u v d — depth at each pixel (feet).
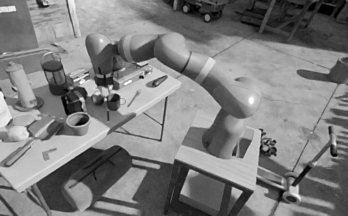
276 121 8.639
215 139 3.934
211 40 13.653
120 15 14.685
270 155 7.149
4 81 8.393
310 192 6.490
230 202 5.917
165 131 7.509
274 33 15.652
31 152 3.611
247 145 3.899
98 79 3.967
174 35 3.295
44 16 10.074
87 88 4.968
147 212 5.454
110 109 4.516
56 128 3.958
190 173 5.451
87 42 3.672
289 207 6.056
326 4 19.601
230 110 3.256
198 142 4.247
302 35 15.919
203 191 5.143
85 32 12.212
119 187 5.836
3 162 3.441
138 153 6.699
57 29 10.713
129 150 6.741
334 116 9.318
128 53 3.495
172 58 3.160
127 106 4.689
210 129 4.070
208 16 15.525
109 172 5.336
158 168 6.395
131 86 5.232
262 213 5.823
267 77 11.091
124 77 5.042
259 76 11.076
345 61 11.532
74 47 10.886
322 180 6.858
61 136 3.904
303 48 14.246
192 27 14.832
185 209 5.121
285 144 7.774
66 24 10.911
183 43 3.380
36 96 4.575
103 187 5.252
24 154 3.572
